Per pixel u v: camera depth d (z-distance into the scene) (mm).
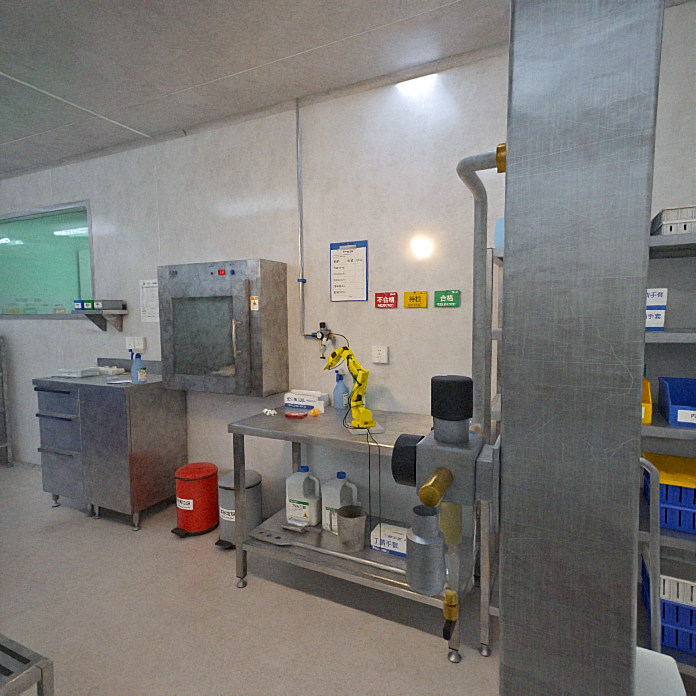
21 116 2659
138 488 2696
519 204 286
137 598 2075
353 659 1695
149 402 2748
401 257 2263
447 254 2157
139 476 2700
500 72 1997
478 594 2071
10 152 3238
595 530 280
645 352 1828
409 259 2244
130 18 1786
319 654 1721
